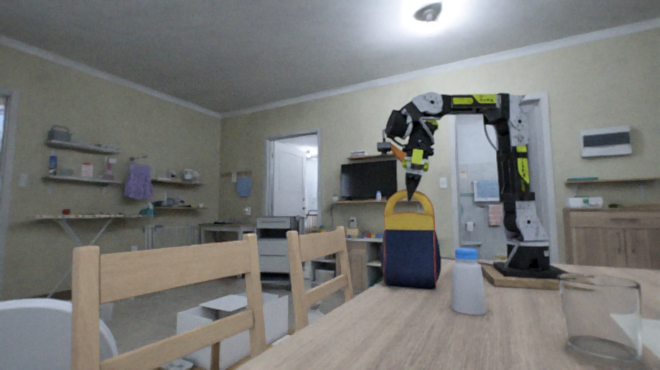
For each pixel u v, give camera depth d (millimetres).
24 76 3069
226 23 2727
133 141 3971
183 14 2601
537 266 765
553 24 2760
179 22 2710
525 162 793
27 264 3024
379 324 488
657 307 569
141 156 3852
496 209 5241
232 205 4984
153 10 2549
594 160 2846
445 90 3533
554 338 431
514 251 774
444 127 3506
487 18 2671
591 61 2915
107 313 2607
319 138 4280
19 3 2458
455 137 3441
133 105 3992
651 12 2598
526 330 461
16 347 602
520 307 572
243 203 4874
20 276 2976
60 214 3271
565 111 2980
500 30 2848
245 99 4552
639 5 2510
